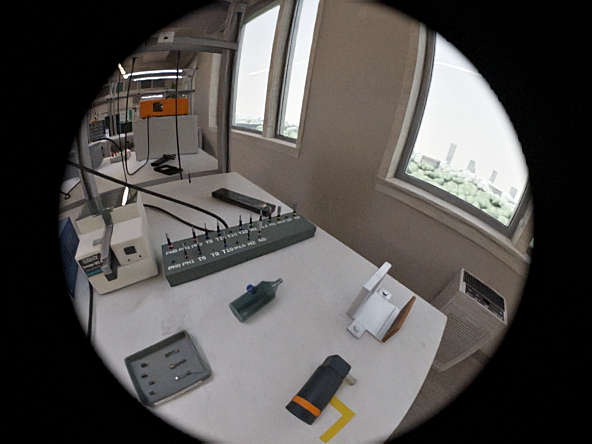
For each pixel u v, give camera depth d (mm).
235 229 363
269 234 366
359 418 131
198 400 128
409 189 982
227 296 260
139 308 202
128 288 222
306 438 111
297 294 285
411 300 236
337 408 144
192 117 901
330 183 1461
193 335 196
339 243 424
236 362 180
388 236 1193
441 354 697
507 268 593
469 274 713
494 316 464
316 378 155
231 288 274
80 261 146
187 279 263
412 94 805
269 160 2021
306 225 416
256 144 2138
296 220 429
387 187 1095
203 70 3021
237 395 146
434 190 1005
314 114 1365
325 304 275
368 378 176
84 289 179
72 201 378
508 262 581
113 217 214
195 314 223
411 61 686
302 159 1623
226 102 619
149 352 152
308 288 299
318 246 403
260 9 1421
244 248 319
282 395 154
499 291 636
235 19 397
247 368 176
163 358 155
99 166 723
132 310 194
